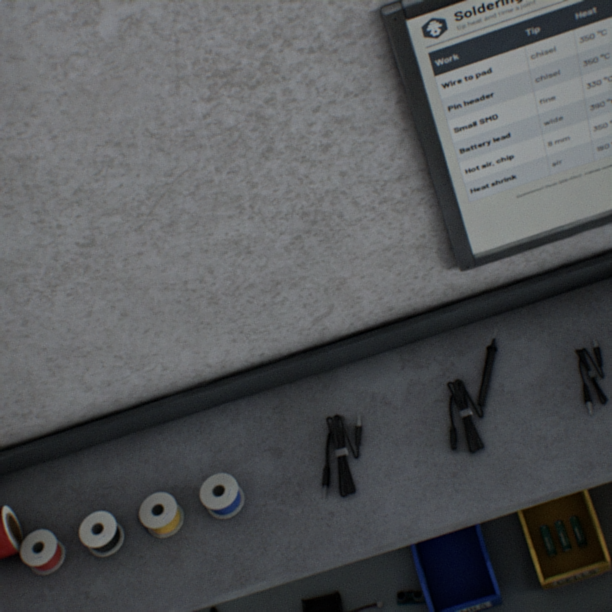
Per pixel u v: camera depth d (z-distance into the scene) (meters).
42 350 1.786
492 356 1.835
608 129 1.658
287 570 1.748
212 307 1.785
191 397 1.891
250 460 1.855
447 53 1.514
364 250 1.755
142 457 1.904
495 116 1.604
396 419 1.830
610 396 1.763
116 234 1.645
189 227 1.660
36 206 1.583
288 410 1.884
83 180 1.566
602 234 1.822
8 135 1.491
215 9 1.414
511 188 1.708
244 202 1.644
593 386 1.778
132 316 1.768
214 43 1.448
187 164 1.578
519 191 1.715
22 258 1.645
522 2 1.477
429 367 1.862
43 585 1.831
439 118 1.590
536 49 1.534
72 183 1.566
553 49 1.539
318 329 1.863
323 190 1.654
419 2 1.442
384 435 1.821
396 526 1.742
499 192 1.709
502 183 1.697
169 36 1.429
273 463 1.843
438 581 2.137
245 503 1.820
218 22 1.427
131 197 1.602
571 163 1.693
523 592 2.094
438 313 1.858
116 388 1.879
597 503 2.143
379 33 1.480
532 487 1.722
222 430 1.894
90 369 1.836
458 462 1.769
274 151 1.588
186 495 1.851
